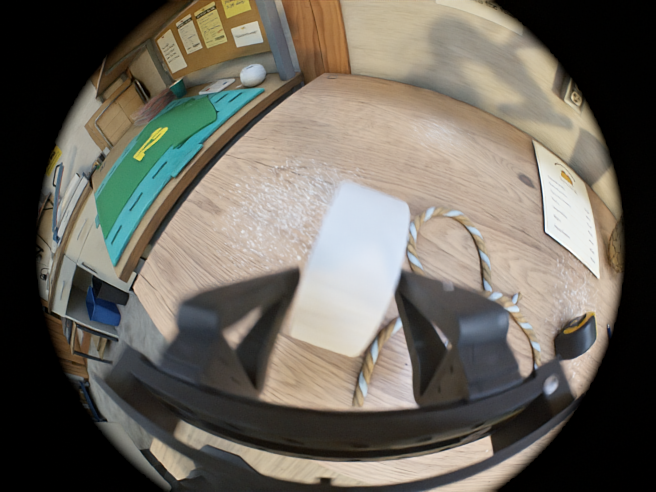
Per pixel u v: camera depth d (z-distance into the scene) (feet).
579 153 0.748
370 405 0.632
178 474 0.713
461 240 0.836
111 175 1.775
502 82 0.924
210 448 0.905
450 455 0.462
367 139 1.157
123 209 1.299
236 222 1.036
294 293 0.410
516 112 1.052
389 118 1.228
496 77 0.926
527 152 1.002
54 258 1.896
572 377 0.391
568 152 0.864
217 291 0.244
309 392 0.681
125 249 1.138
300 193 1.048
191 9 0.901
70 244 2.110
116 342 3.874
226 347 0.201
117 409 2.810
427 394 0.215
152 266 1.020
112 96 2.136
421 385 0.244
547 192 0.829
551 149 1.018
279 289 0.340
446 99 1.303
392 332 0.710
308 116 1.342
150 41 1.346
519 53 0.569
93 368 3.442
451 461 0.443
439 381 0.191
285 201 1.042
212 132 1.470
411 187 0.979
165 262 1.013
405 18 0.893
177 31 1.263
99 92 1.713
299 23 1.228
